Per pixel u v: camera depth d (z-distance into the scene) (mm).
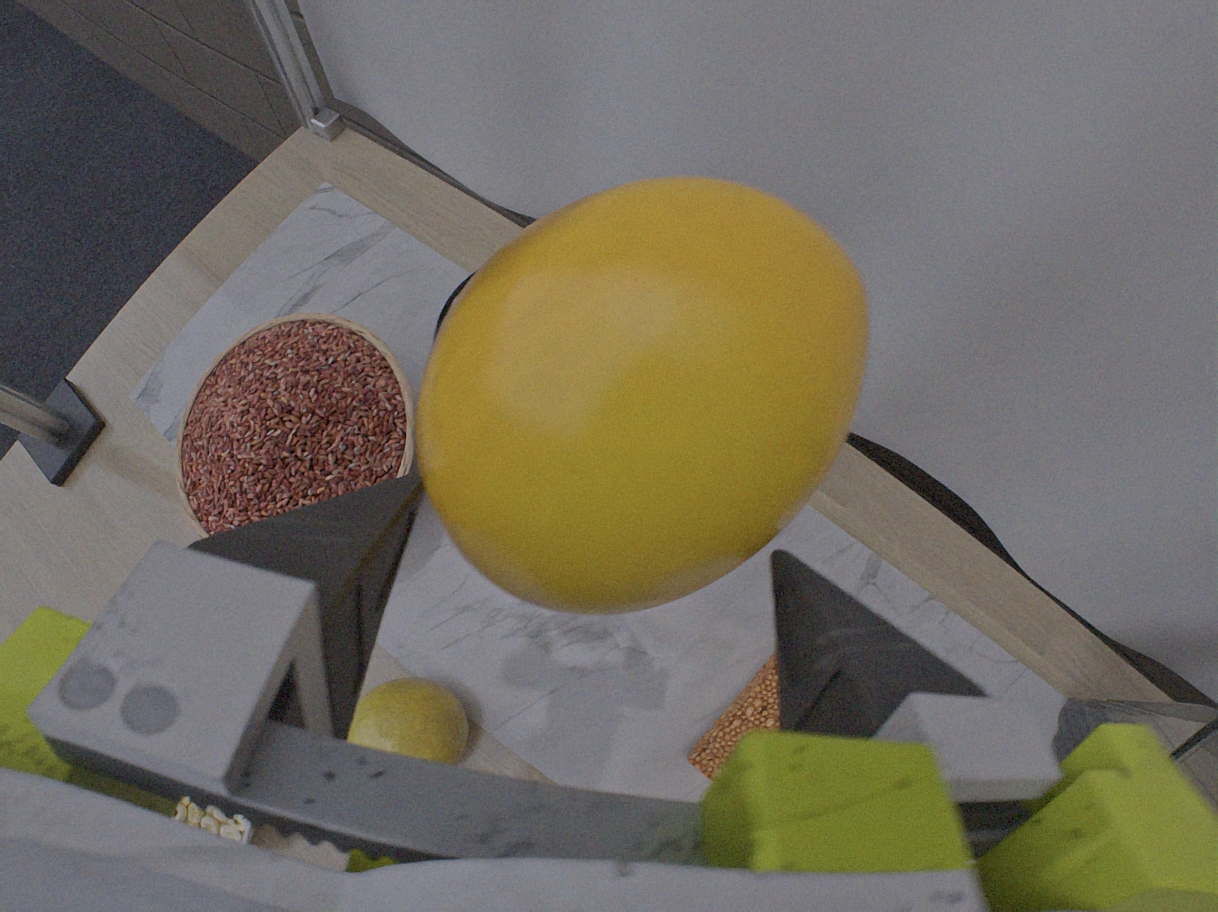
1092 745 74
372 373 329
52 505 366
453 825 56
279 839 319
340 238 429
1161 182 154
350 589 88
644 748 345
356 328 339
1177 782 66
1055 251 202
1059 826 67
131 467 377
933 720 76
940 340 284
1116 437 256
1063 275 210
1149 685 362
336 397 313
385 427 322
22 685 57
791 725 112
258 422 287
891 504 392
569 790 62
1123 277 193
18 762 51
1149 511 261
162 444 383
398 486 127
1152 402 225
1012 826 78
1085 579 338
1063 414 273
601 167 352
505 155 386
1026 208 197
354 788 56
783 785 53
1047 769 71
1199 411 209
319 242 427
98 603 350
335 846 54
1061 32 144
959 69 177
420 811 56
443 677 351
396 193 443
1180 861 57
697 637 363
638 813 62
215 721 53
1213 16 121
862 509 390
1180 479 235
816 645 111
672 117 270
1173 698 646
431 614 361
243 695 57
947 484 394
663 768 342
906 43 180
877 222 262
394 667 353
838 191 260
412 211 439
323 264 422
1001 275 229
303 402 303
